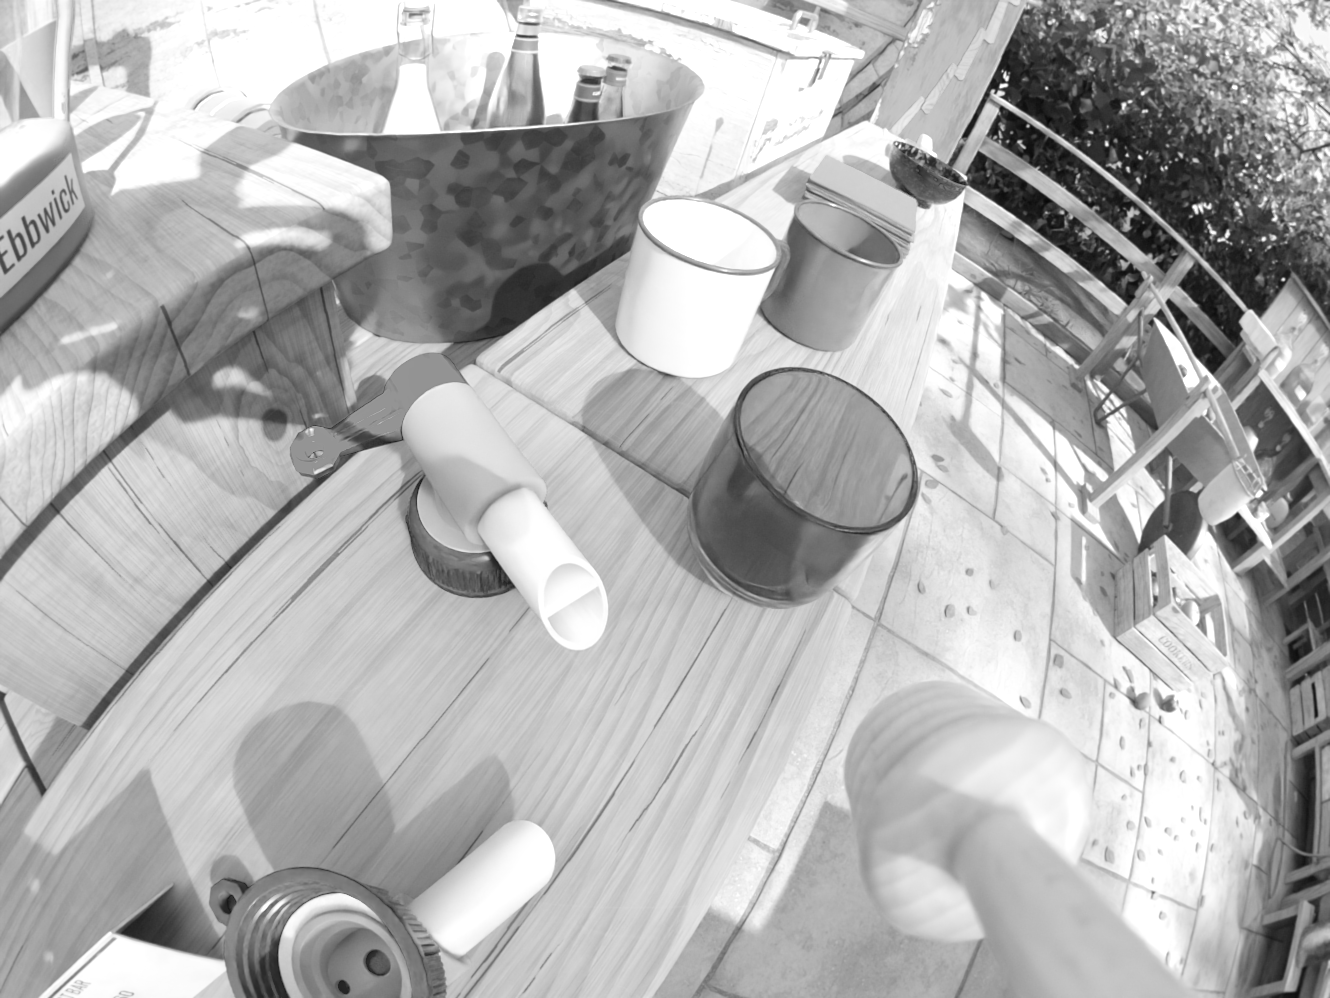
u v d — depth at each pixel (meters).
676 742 0.206
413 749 0.182
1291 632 1.814
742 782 0.201
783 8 1.850
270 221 0.152
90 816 0.116
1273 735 1.296
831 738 1.074
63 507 0.128
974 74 0.762
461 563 0.203
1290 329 1.424
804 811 0.967
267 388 0.211
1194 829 1.001
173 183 0.160
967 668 1.235
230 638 0.183
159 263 0.130
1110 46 2.230
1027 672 1.263
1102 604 1.479
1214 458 1.393
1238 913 0.760
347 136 0.308
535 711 0.202
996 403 1.976
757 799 0.198
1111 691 1.279
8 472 0.086
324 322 0.223
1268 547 1.664
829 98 0.873
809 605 0.256
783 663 0.235
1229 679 1.432
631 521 0.262
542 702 0.204
